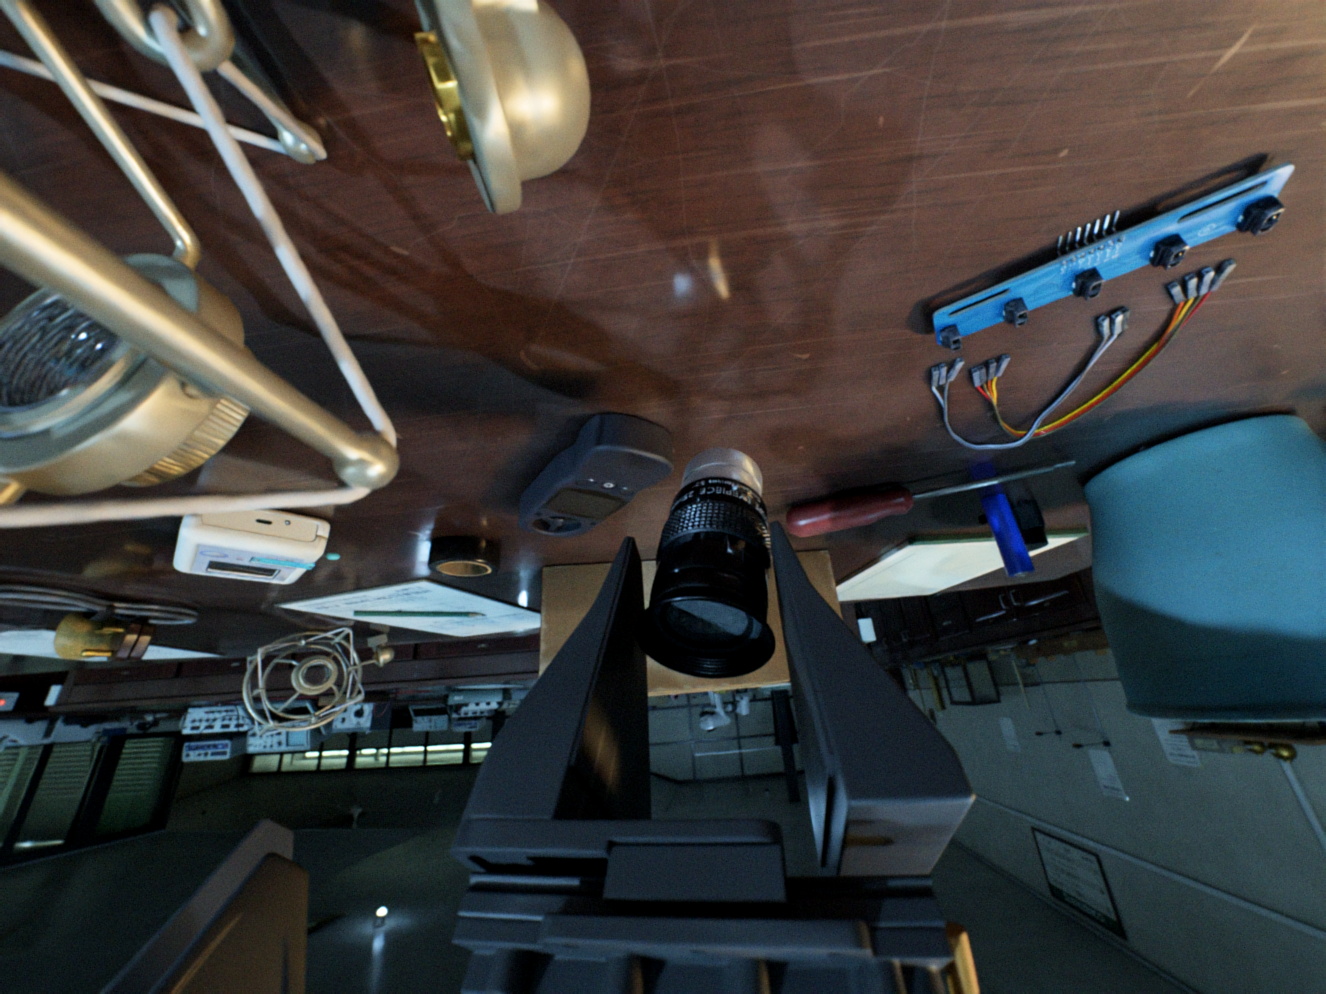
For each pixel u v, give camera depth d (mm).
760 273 147
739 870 69
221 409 85
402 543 343
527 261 136
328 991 3264
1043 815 3689
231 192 109
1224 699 229
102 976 3576
